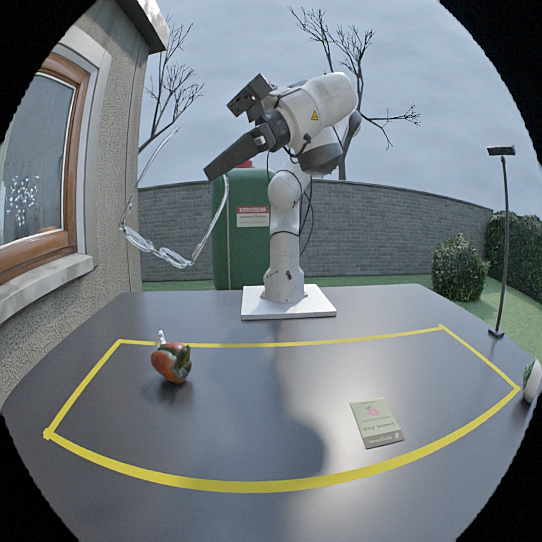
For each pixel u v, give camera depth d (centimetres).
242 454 36.4
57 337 77.8
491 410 32.6
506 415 28.3
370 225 554.0
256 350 68.7
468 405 37.5
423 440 33.8
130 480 27.9
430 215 557.2
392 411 42.7
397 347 65.6
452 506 18.6
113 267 134.6
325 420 43.2
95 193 108.2
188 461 34.0
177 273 549.0
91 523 16.9
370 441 36.5
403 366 56.6
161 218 525.2
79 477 24.0
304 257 558.8
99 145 107.0
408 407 42.7
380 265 572.3
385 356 62.0
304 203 538.0
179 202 521.9
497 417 29.7
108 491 24.3
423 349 62.6
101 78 90.3
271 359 64.3
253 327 82.4
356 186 536.6
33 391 37.5
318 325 82.7
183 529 22.4
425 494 23.5
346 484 29.6
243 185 239.3
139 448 34.5
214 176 38.3
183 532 22.0
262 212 245.0
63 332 82.7
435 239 569.3
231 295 112.9
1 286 44.2
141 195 512.5
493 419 30.0
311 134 41.0
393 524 21.0
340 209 544.2
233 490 29.7
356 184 535.8
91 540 13.4
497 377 41.3
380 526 21.4
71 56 57.6
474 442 27.9
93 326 77.8
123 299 106.8
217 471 32.8
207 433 40.4
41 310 67.9
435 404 41.4
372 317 86.7
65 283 86.4
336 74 40.3
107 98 104.4
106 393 46.3
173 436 38.7
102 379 50.7
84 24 49.2
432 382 48.3
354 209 545.7
